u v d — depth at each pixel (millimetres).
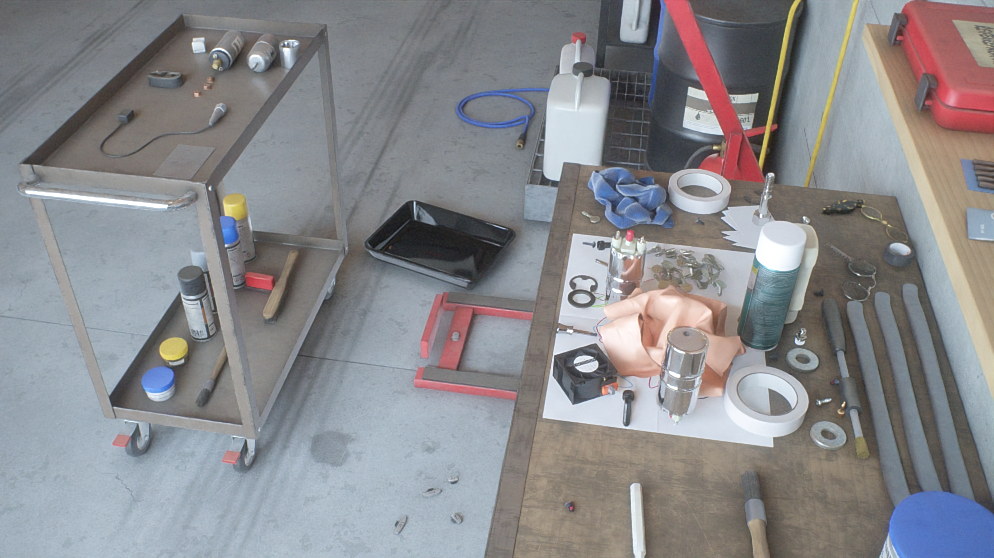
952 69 985
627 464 1156
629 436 1192
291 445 2281
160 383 2183
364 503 2147
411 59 4004
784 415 1191
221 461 2236
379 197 3153
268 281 2504
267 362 2320
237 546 2046
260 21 2289
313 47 2204
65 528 2071
